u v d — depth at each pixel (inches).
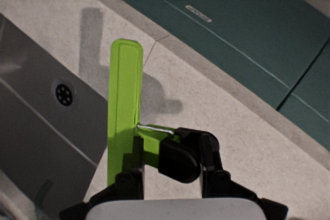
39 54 36.82
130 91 11.96
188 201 9.04
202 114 19.13
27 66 38.29
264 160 18.34
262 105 18.58
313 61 32.46
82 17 20.60
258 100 18.76
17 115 38.70
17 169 34.08
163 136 11.83
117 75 12.08
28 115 39.35
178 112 19.76
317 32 36.62
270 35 30.05
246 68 24.05
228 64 23.44
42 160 36.06
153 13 24.48
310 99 24.78
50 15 21.68
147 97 20.36
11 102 39.61
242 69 23.72
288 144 17.45
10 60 39.36
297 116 22.37
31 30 22.85
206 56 23.05
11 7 23.09
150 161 11.93
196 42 23.85
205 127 19.31
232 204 8.91
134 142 11.37
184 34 24.00
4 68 40.33
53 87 37.30
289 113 22.22
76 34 21.21
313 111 23.73
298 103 23.62
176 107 19.72
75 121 37.47
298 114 22.60
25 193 32.65
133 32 19.38
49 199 33.31
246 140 18.45
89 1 20.01
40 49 36.53
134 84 11.84
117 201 9.09
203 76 18.39
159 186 22.13
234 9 30.97
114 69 12.07
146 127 12.08
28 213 31.09
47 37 22.37
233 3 31.98
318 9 47.56
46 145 37.57
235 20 29.23
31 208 31.57
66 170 36.43
